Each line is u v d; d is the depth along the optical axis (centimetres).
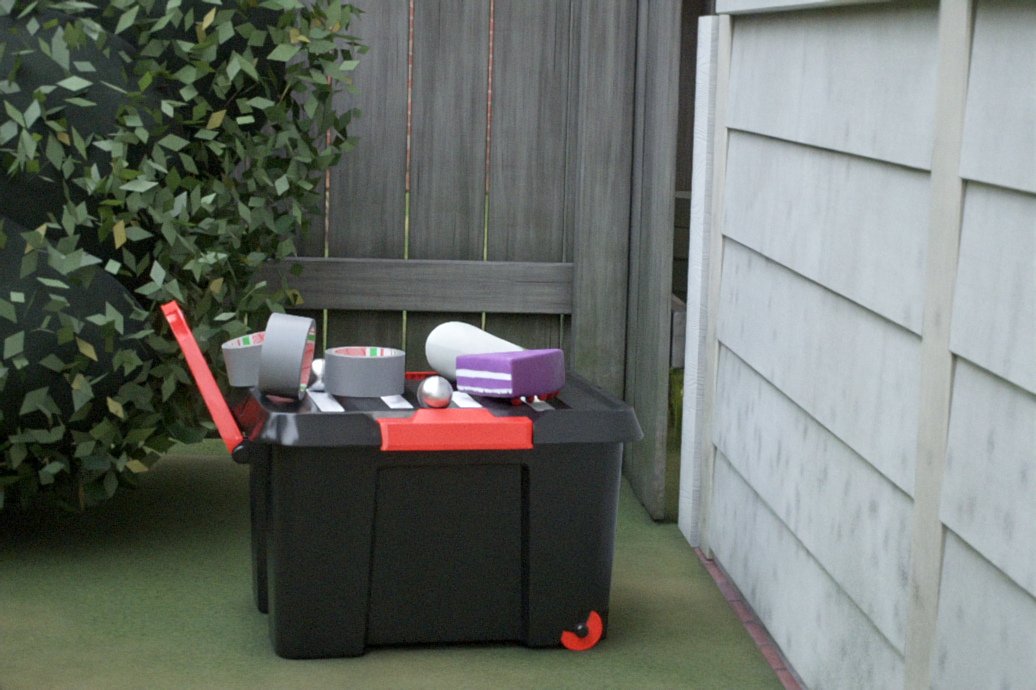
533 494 257.1
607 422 256.2
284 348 255.5
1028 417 166.3
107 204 299.0
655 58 341.7
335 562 253.1
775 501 261.9
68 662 250.6
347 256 376.4
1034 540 162.8
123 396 292.3
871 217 217.6
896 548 205.0
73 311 289.1
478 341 276.6
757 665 257.9
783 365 259.2
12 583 286.1
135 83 302.9
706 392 314.8
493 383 263.6
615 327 368.7
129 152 299.9
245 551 308.1
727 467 299.8
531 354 263.6
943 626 187.7
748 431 282.3
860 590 217.4
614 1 361.1
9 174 293.1
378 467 252.2
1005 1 174.8
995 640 173.0
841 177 232.3
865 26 222.8
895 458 204.6
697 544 321.1
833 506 231.8
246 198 333.1
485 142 375.5
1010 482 169.5
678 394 397.8
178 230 304.6
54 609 273.7
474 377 267.4
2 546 306.8
